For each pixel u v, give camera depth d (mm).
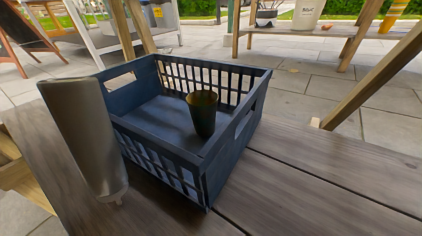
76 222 253
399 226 223
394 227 223
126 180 242
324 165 308
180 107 497
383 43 1840
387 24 1048
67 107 161
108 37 1982
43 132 448
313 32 1255
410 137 691
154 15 3149
